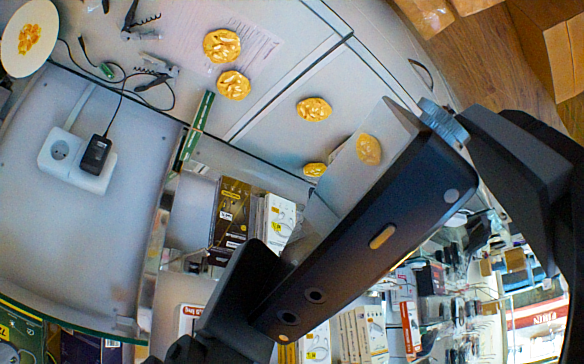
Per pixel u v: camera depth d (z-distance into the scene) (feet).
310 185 2.735
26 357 0.372
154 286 1.280
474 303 4.260
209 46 1.161
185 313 1.139
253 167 2.269
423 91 2.057
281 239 1.558
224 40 1.134
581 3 2.218
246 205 1.626
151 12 0.990
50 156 0.986
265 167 2.371
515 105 5.321
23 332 0.416
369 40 1.402
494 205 3.415
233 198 1.585
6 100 0.795
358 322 1.971
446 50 4.308
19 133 0.893
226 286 0.214
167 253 1.425
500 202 0.165
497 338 7.962
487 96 5.221
